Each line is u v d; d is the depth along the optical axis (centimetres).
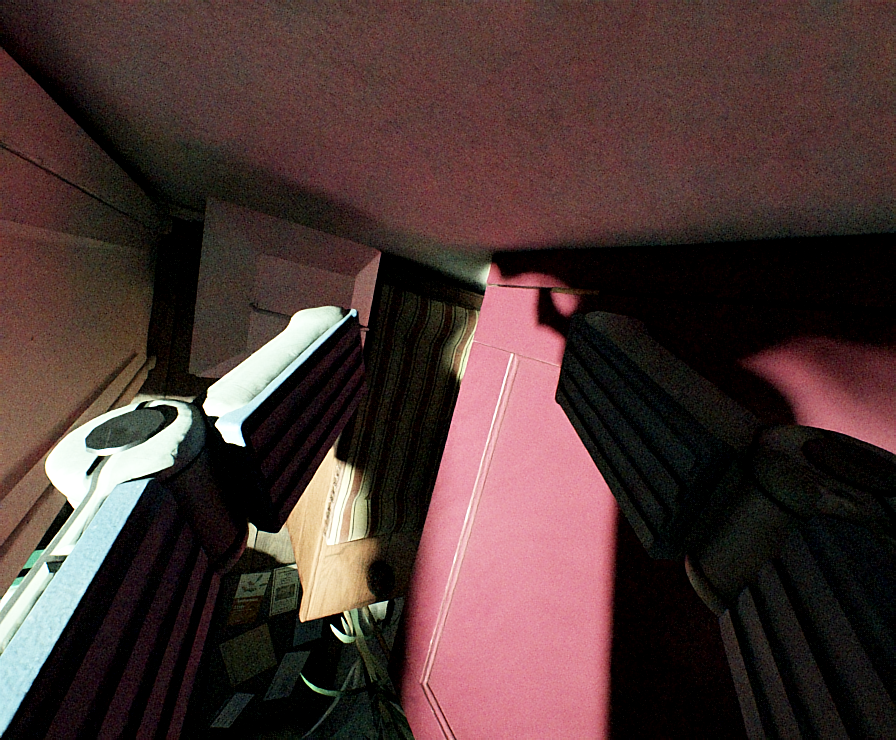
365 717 132.7
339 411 7.4
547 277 43.1
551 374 42.1
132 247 57.1
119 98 29.7
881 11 10.1
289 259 38.1
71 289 37.5
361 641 90.4
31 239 28.3
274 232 39.0
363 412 78.8
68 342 38.8
